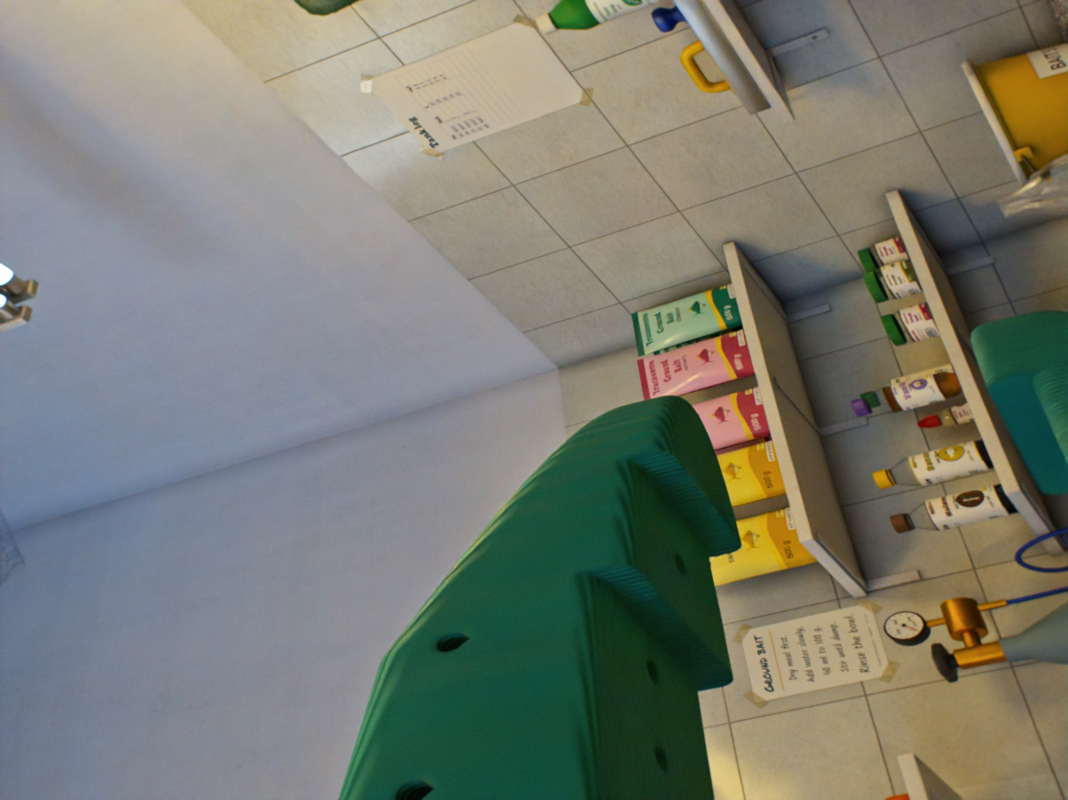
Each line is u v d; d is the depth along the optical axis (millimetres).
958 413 2486
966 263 2778
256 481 3253
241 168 2588
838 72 2452
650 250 2781
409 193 2635
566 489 84
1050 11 2375
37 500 3411
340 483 3132
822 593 2437
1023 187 2689
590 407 2948
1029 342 80
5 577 3399
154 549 3245
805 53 2417
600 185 2637
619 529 79
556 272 2821
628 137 2547
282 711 2781
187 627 3039
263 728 2773
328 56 2382
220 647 2960
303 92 2440
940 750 2184
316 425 3217
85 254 2751
